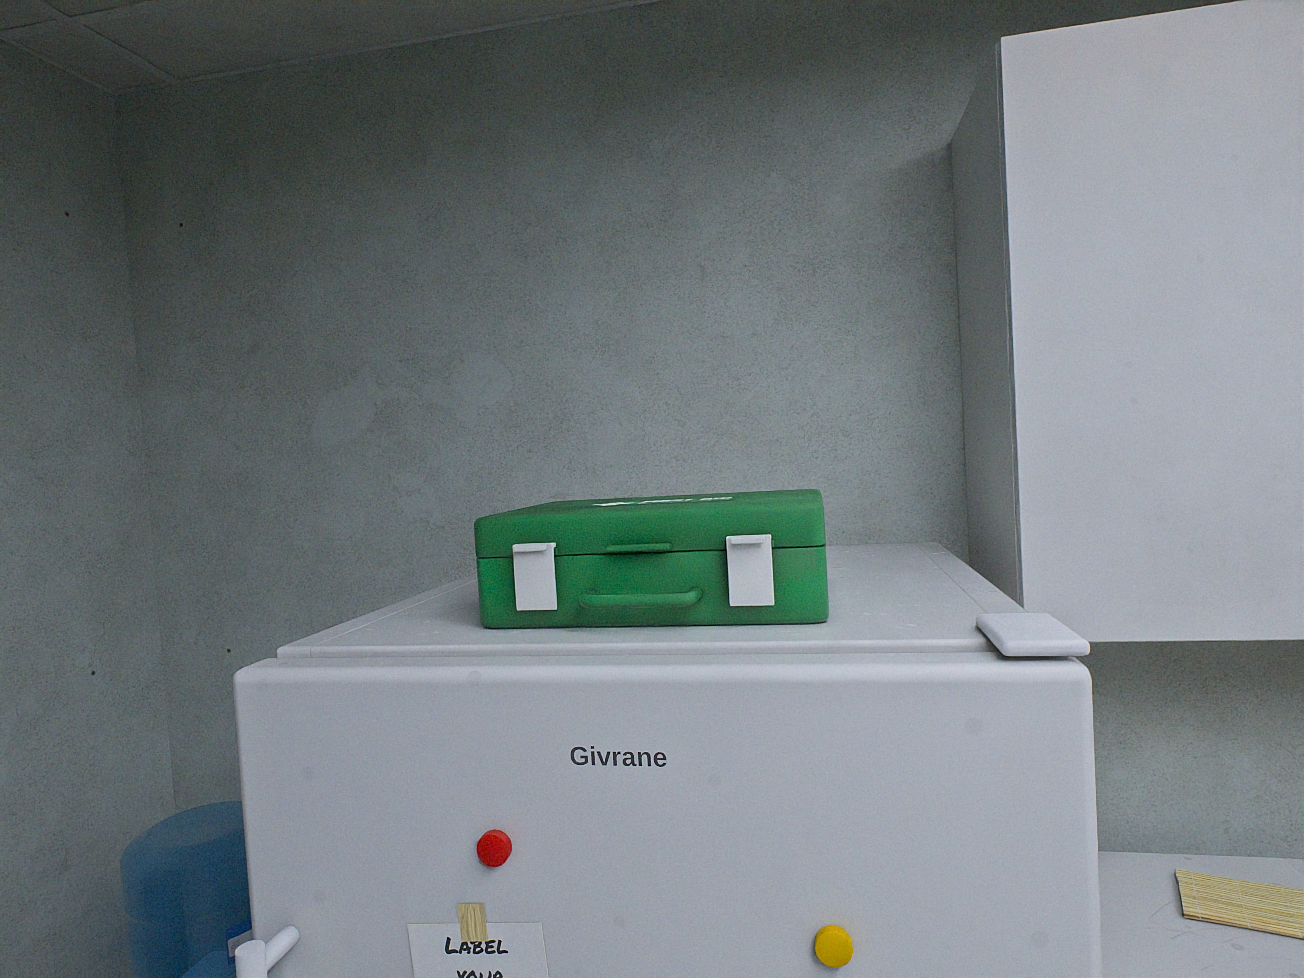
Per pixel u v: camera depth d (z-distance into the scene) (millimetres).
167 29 1340
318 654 750
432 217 1433
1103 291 926
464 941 664
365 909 681
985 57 1242
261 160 1493
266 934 702
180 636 1581
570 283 1390
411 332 1452
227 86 1498
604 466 1395
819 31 1288
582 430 1399
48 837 1343
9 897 1274
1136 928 1021
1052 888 572
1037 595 957
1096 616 945
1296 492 898
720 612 735
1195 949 974
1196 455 916
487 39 1396
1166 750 1243
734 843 616
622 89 1355
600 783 635
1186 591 925
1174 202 907
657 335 1365
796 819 606
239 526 1542
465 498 1448
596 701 632
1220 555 916
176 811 1604
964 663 586
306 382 1498
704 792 619
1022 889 576
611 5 1340
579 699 634
